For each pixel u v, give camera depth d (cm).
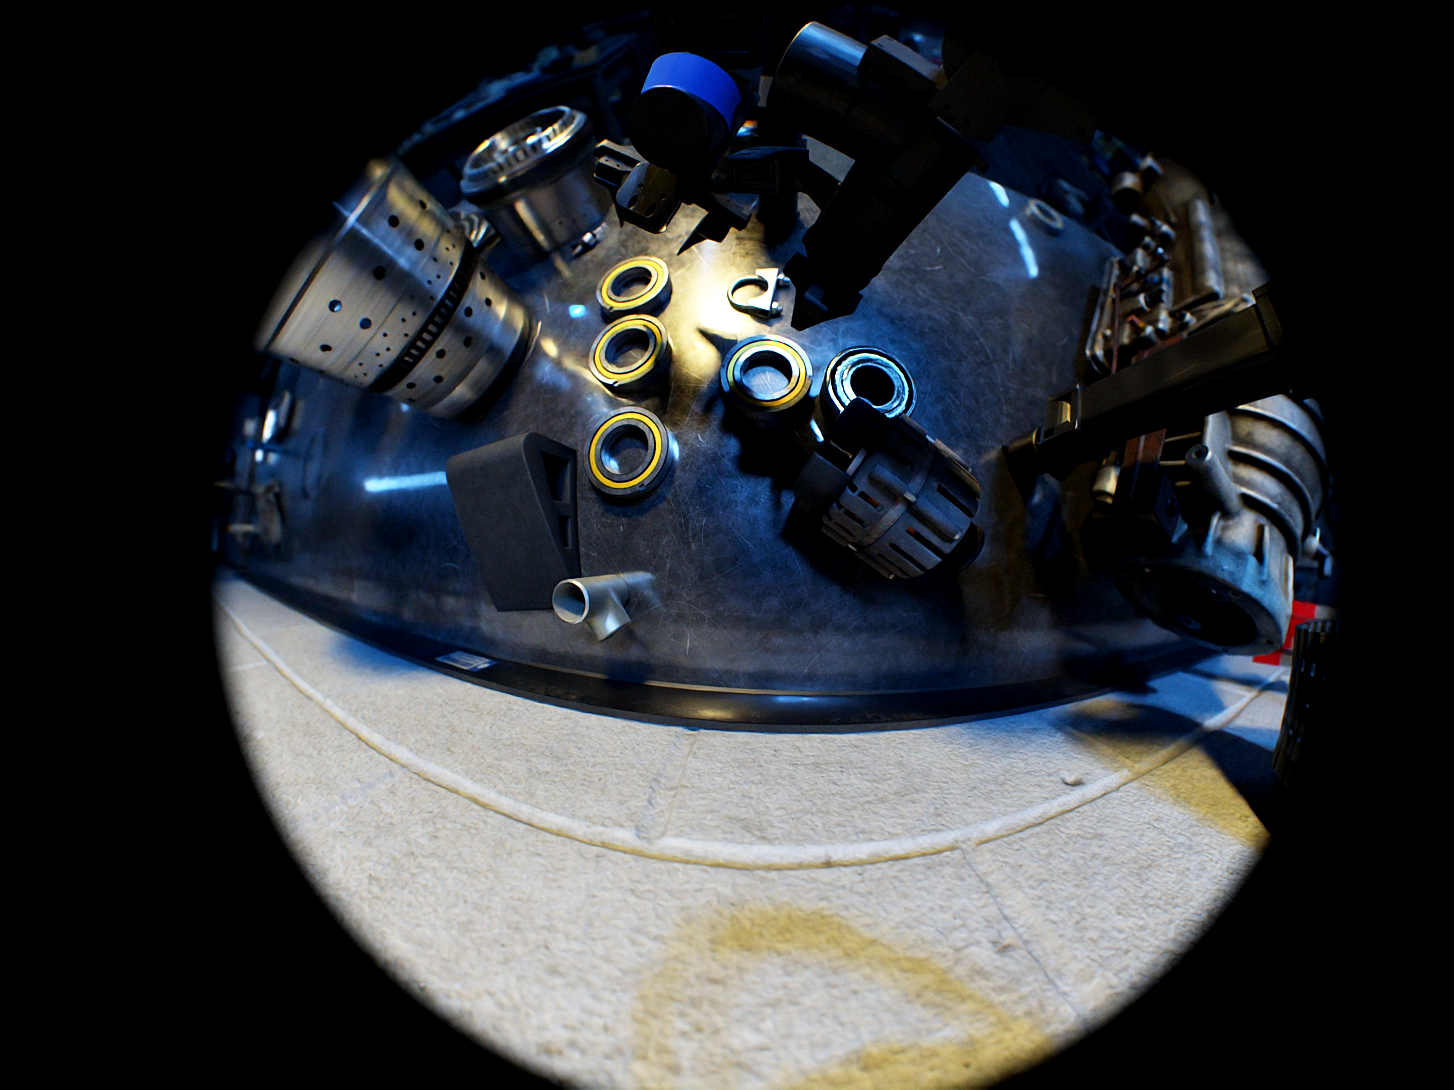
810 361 33.9
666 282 33.2
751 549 35.9
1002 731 26.8
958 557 27.5
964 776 20.6
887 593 36.3
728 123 10.6
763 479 35.9
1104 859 9.1
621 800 17.3
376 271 15.5
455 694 24.5
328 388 32.4
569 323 35.0
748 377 35.8
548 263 34.7
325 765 7.9
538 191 23.7
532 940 6.2
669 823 16.0
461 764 15.5
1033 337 37.0
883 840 15.1
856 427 23.7
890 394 33.0
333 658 20.0
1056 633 37.2
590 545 35.3
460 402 30.1
